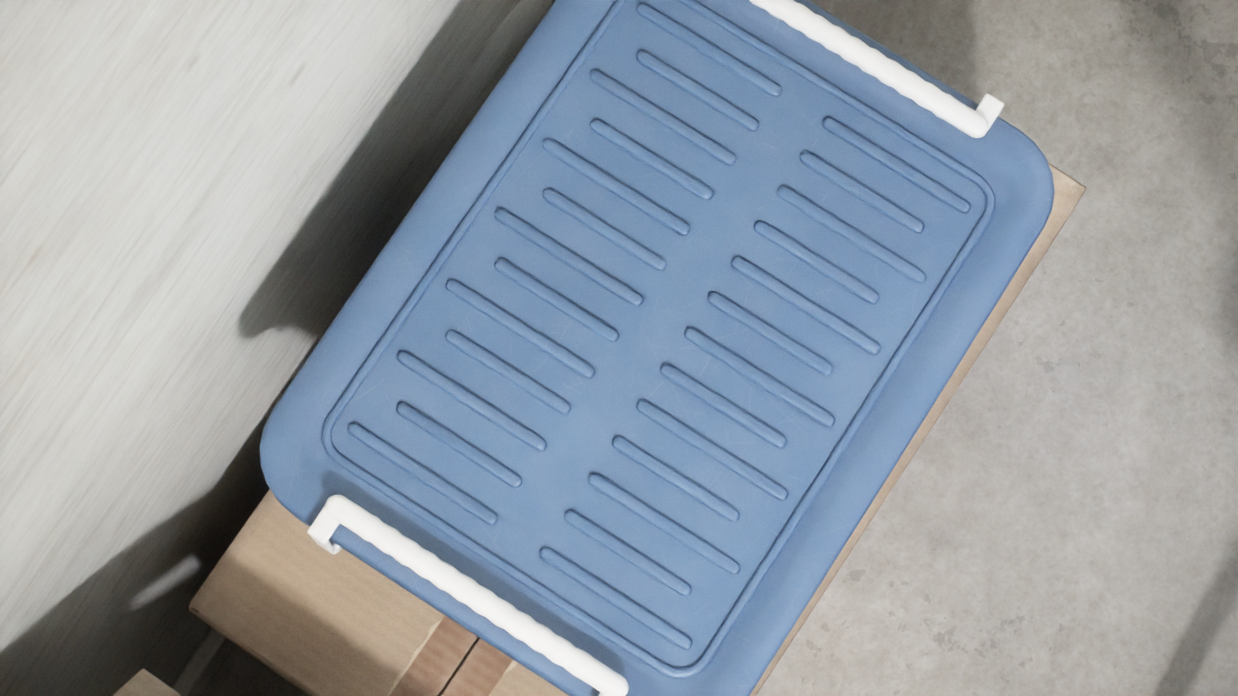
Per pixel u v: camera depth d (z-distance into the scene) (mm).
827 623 1916
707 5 1369
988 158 1354
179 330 1309
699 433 1317
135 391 1298
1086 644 1917
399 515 1304
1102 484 1945
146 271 1196
